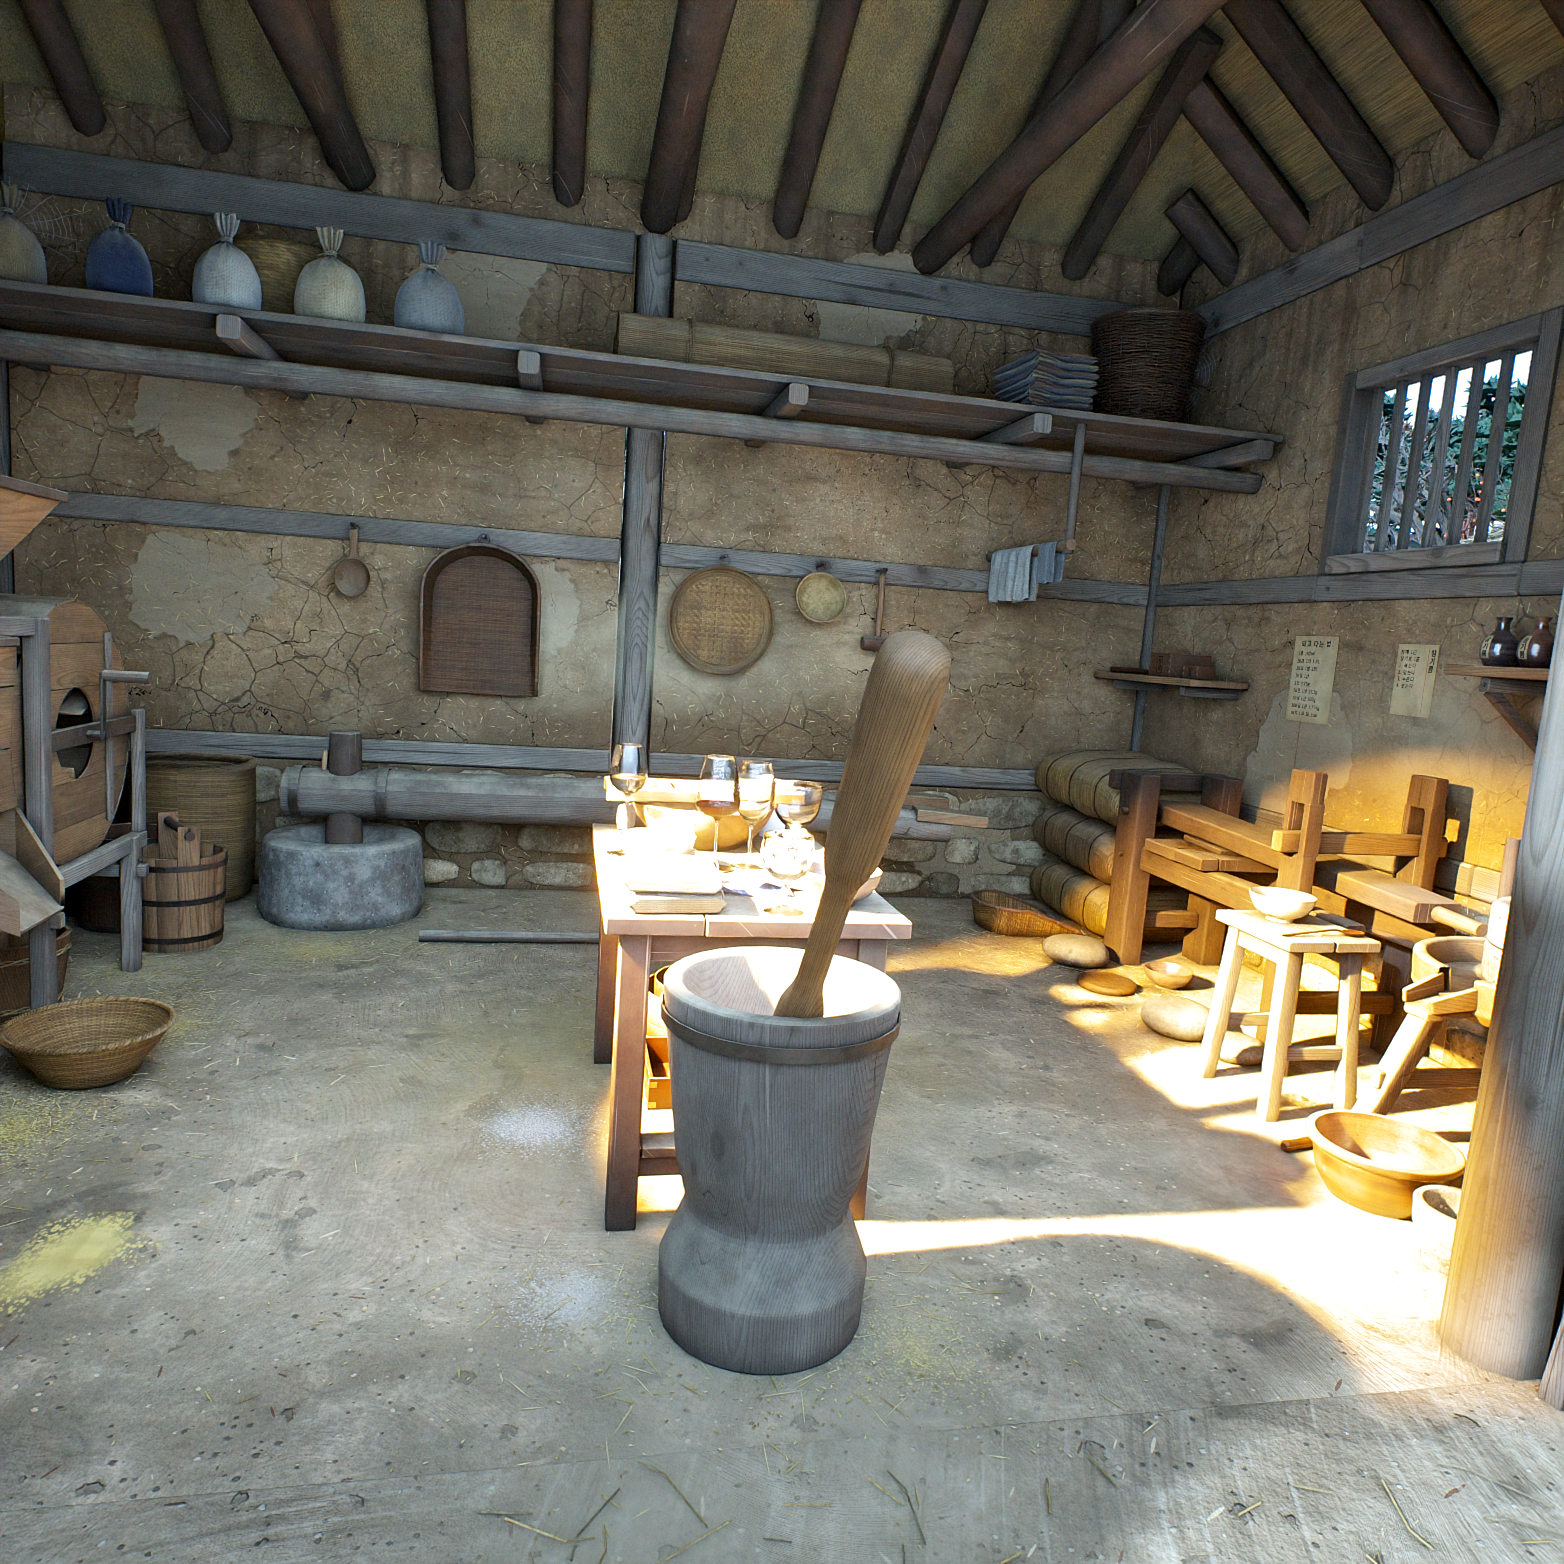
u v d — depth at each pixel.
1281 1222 2.147
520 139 3.931
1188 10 2.489
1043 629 4.686
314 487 4.033
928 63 3.715
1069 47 3.582
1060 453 3.895
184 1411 1.445
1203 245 4.262
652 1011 2.460
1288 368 3.932
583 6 3.393
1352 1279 1.961
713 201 4.172
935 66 3.632
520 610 4.181
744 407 3.934
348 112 3.430
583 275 4.109
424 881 4.293
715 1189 1.589
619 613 4.350
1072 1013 3.328
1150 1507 1.398
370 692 4.178
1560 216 2.866
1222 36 3.587
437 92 3.658
